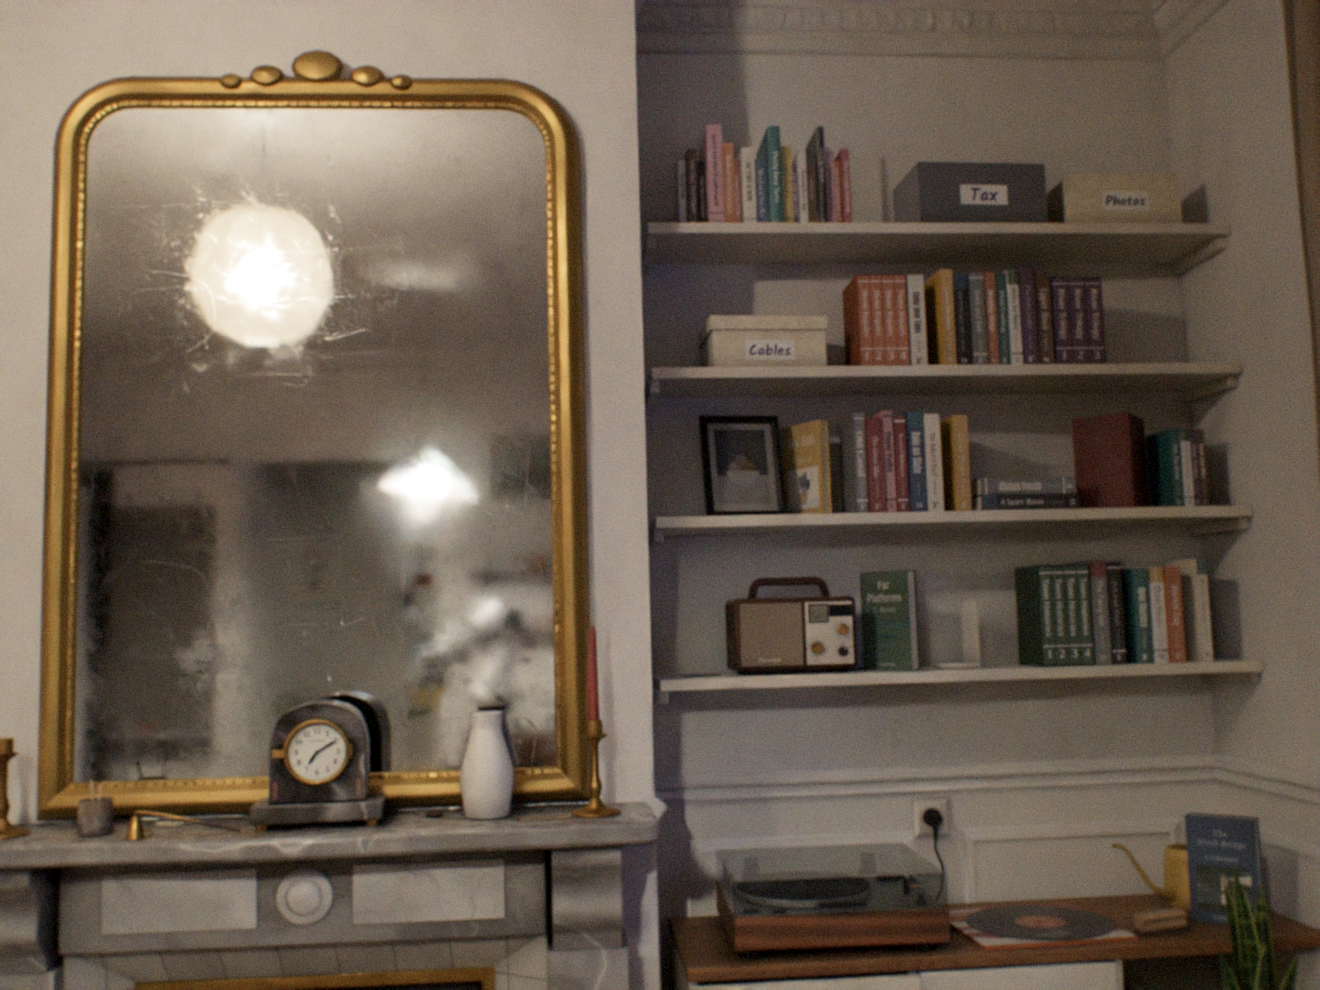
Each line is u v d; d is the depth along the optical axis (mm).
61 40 2507
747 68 2987
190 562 2403
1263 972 2156
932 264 2972
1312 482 2507
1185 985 2801
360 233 2498
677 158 2949
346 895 2247
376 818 2203
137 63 2514
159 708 2369
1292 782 2555
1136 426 2806
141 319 2445
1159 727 2896
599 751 2443
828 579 2870
